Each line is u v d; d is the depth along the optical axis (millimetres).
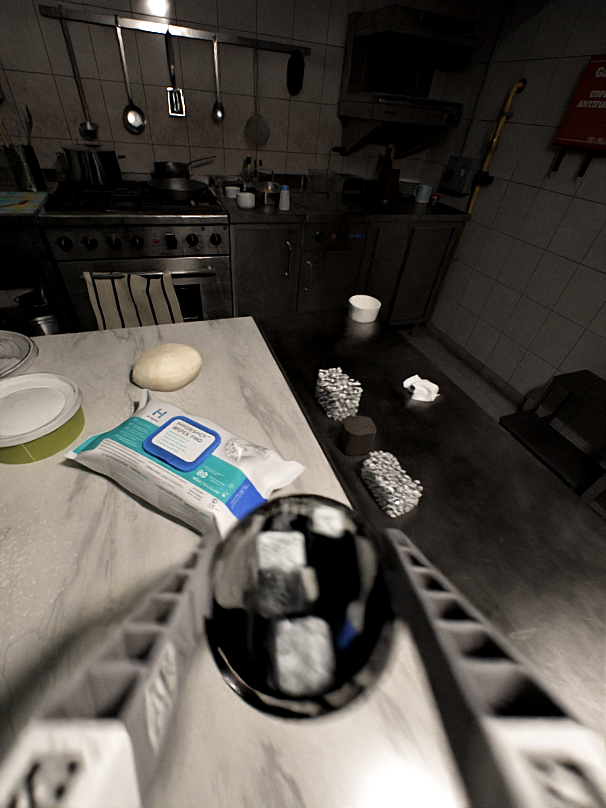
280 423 602
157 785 278
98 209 1525
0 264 2062
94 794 64
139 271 1698
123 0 1590
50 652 337
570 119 1583
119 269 1663
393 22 1606
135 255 1652
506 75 1881
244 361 736
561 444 1599
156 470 420
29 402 513
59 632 349
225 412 613
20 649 336
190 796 275
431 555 442
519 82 1796
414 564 134
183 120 1928
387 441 590
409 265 2227
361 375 731
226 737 301
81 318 1746
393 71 2025
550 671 357
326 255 1988
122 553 413
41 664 329
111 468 457
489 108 2002
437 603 112
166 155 2001
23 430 483
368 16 1728
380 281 2259
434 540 458
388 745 306
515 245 1990
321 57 1958
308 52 1906
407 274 2267
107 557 408
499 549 455
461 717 83
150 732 85
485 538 466
